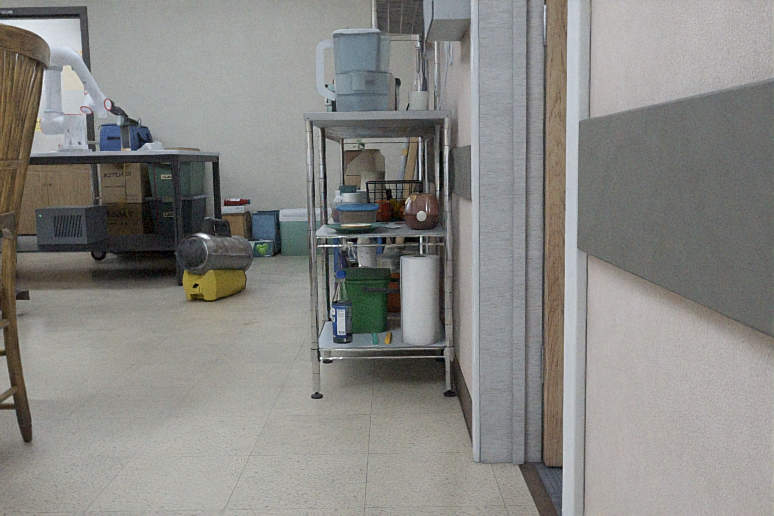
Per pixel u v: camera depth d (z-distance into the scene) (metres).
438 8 1.845
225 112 6.442
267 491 1.720
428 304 2.392
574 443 0.842
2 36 1.657
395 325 2.707
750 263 0.418
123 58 6.392
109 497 1.704
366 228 2.372
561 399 1.790
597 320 0.785
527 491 1.696
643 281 0.640
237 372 2.714
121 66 6.400
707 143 0.472
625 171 0.636
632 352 0.673
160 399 2.415
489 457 1.856
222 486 1.751
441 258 2.772
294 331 3.365
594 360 0.799
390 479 1.773
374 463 1.869
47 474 1.838
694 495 0.539
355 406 2.311
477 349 1.829
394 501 1.658
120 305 4.077
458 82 2.262
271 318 3.659
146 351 3.048
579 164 0.789
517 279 1.790
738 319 0.434
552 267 1.753
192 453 1.956
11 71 1.748
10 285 2.001
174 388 2.532
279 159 6.488
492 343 1.821
